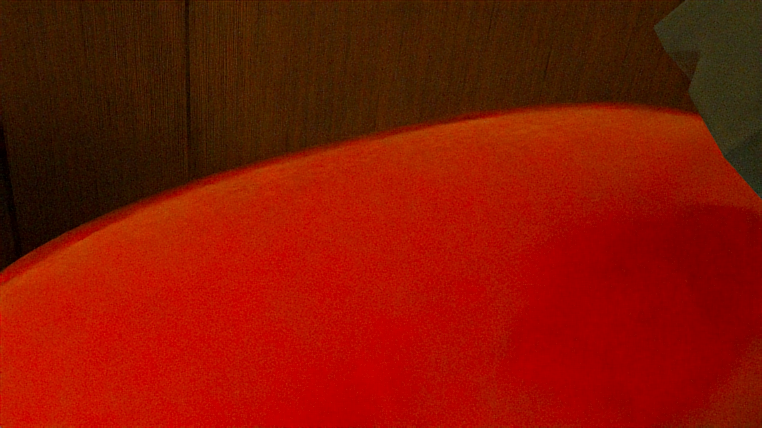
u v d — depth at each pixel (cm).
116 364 8.9
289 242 9.3
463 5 53.2
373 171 9.8
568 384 8.9
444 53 54.7
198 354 8.8
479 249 9.3
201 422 8.6
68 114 49.9
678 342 9.2
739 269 9.6
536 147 10.0
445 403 8.7
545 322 9.1
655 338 9.2
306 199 9.6
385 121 56.4
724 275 9.5
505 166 9.8
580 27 56.4
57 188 52.4
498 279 9.2
